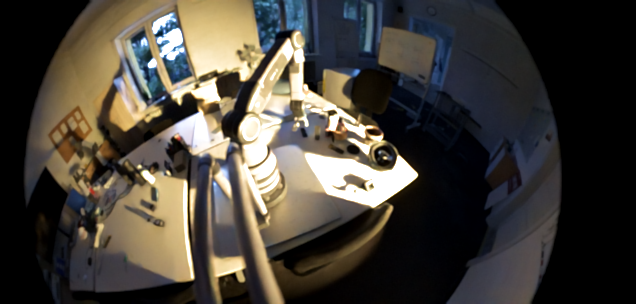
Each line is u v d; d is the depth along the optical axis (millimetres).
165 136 1193
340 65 3384
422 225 1157
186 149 923
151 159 980
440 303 624
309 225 575
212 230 596
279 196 615
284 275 1063
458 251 867
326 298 919
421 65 1335
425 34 2743
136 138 2133
